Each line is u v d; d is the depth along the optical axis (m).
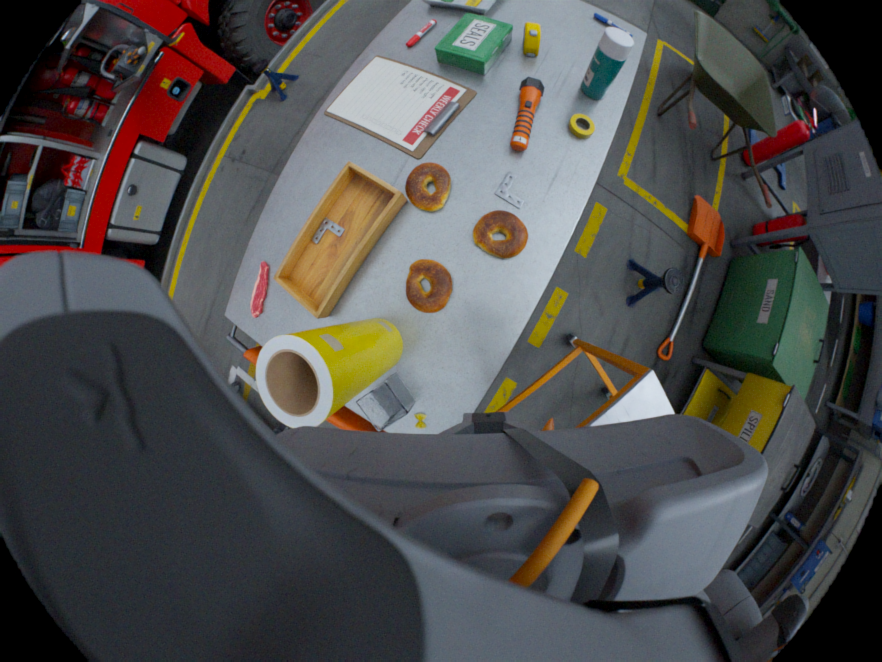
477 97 0.517
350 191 0.574
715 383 1.015
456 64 0.501
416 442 0.111
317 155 0.590
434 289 0.546
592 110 0.474
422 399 0.600
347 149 0.577
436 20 0.501
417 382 0.599
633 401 0.593
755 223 0.976
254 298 0.640
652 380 0.580
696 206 1.044
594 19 0.418
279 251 0.627
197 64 0.980
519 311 0.552
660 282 0.983
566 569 0.052
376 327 0.505
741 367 0.890
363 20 1.269
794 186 0.788
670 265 1.156
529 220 0.531
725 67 0.562
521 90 0.468
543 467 0.084
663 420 0.095
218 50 1.912
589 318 1.265
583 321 1.272
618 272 1.217
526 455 0.093
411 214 0.568
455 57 0.475
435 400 0.596
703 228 1.081
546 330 1.306
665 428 0.089
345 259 0.589
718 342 0.990
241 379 1.638
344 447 0.108
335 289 0.558
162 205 1.459
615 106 0.460
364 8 1.253
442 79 0.518
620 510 0.051
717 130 0.953
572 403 1.314
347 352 0.353
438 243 0.565
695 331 1.154
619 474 0.073
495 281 0.554
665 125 1.051
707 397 1.030
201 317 1.666
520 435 0.104
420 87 0.528
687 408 1.061
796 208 0.818
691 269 1.130
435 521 0.056
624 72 0.437
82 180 0.753
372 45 0.537
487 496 0.055
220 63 1.119
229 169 1.530
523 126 0.475
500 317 0.559
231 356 1.637
